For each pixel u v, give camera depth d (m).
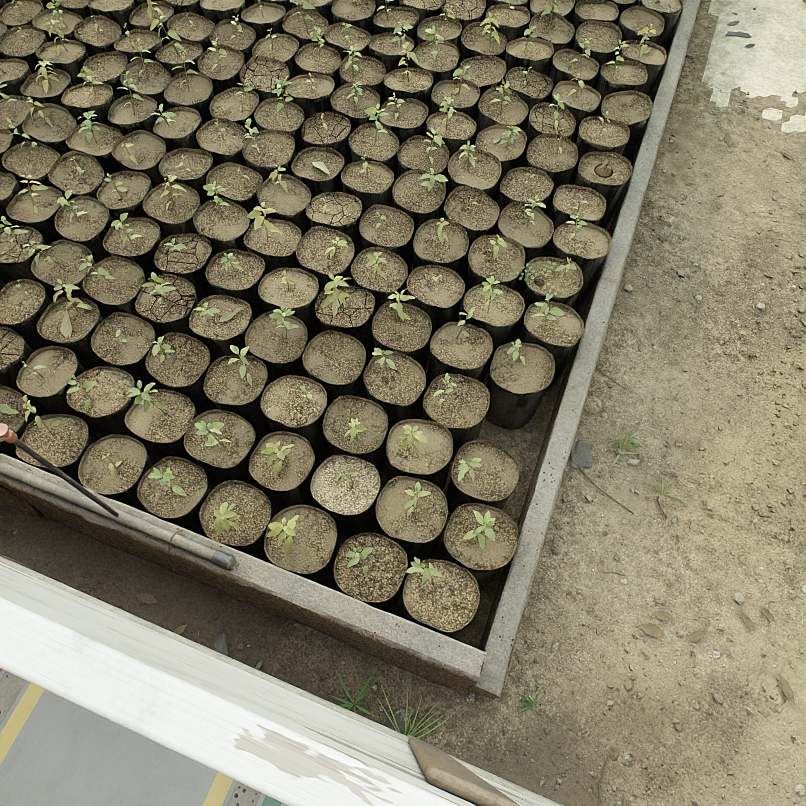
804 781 1.130
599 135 1.591
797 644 1.238
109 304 1.354
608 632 1.243
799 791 1.124
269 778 0.163
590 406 1.467
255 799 0.468
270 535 1.059
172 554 1.085
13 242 1.428
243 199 1.509
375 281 1.393
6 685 0.502
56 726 0.488
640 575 1.294
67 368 1.286
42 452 1.208
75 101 1.639
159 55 1.745
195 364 1.301
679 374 1.508
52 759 0.478
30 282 1.385
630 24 1.801
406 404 1.262
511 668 1.212
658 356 1.531
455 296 1.364
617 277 1.446
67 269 1.402
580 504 1.361
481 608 1.263
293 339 1.323
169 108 1.730
